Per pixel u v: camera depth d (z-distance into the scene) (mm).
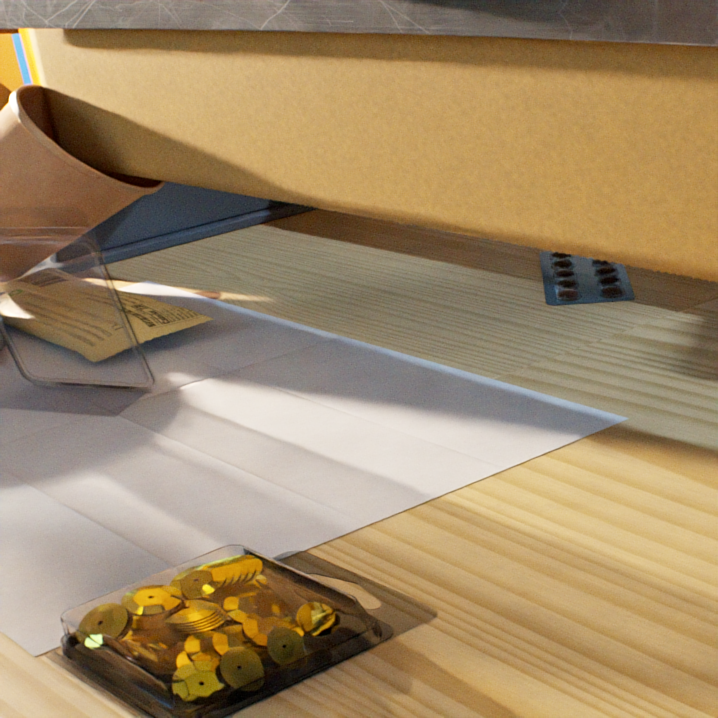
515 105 471
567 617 392
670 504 452
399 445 521
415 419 543
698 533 431
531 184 482
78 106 713
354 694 366
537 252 749
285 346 642
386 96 521
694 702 345
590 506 457
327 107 552
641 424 516
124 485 512
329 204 580
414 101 510
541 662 371
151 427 564
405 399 564
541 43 448
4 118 702
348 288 721
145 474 519
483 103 482
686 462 481
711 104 407
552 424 525
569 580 412
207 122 624
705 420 513
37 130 684
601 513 451
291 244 818
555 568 420
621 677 360
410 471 498
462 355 607
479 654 379
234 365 625
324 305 697
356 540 452
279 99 574
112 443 552
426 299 689
